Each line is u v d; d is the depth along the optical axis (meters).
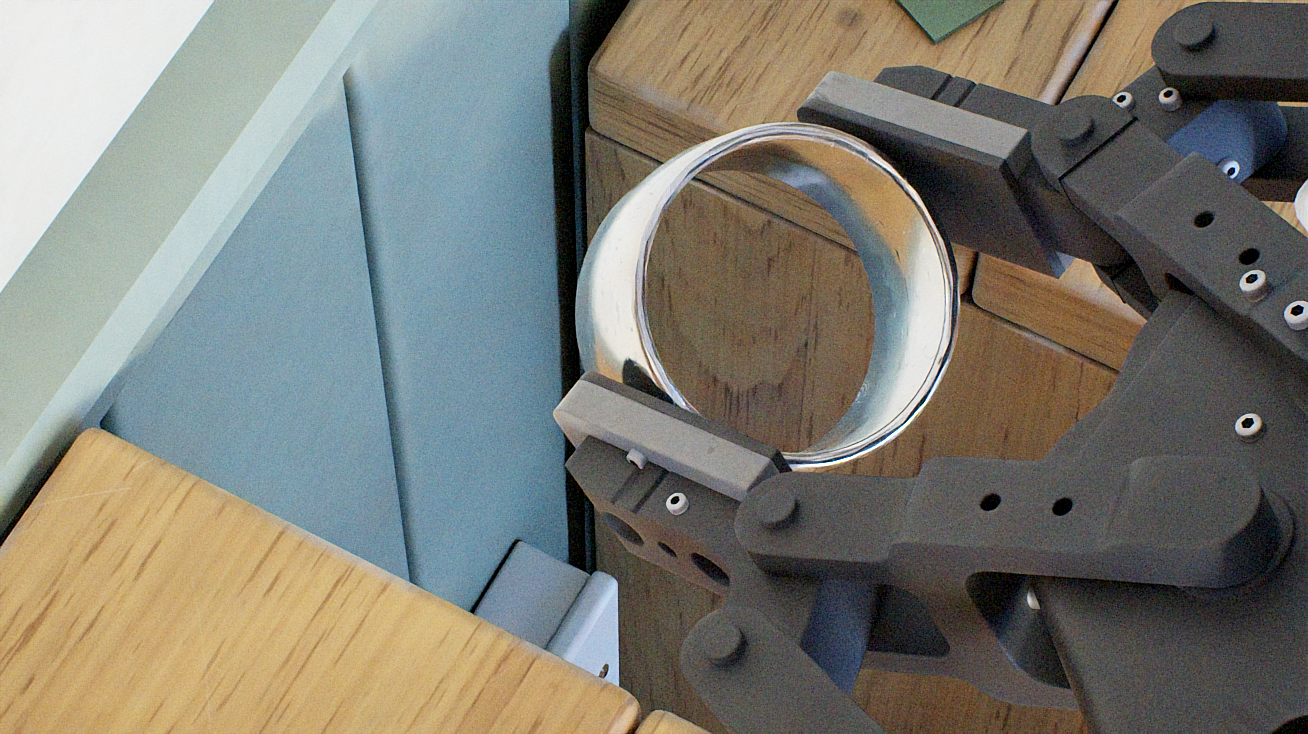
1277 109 0.434
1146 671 0.371
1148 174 0.416
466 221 0.856
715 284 0.908
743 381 0.944
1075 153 0.423
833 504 0.405
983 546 0.384
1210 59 0.423
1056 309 0.833
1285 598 0.369
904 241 0.453
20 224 0.637
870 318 0.882
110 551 0.620
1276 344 0.383
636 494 0.427
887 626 0.416
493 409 0.951
